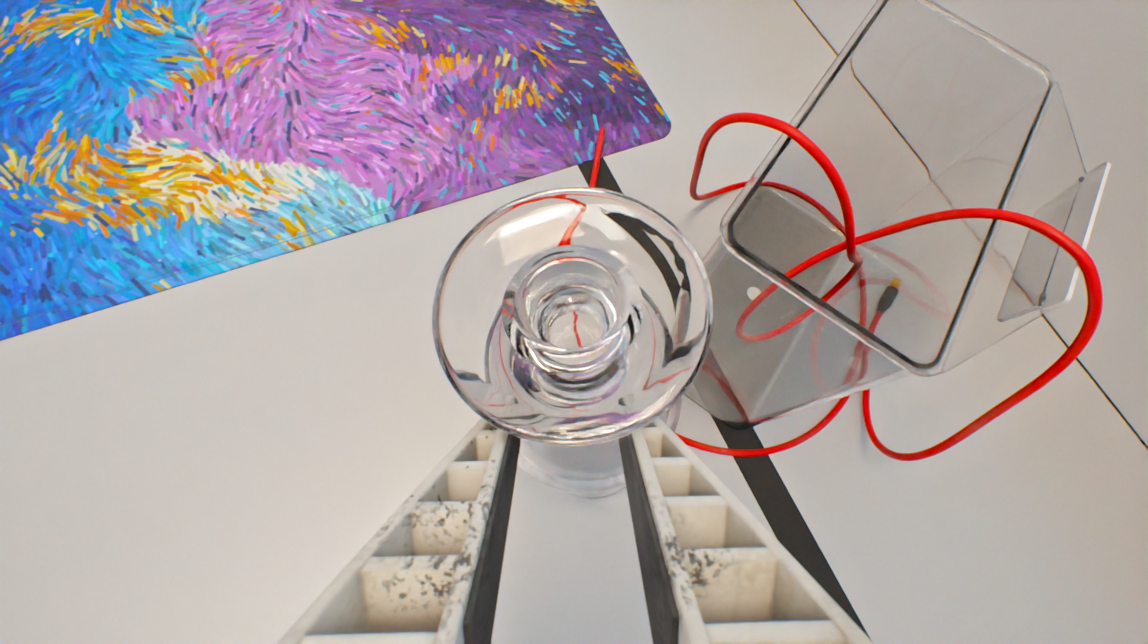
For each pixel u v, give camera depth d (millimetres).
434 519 98
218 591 293
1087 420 414
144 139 387
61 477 302
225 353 341
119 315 340
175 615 286
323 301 363
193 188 378
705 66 501
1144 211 364
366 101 428
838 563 346
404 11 471
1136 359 398
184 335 341
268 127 406
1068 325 432
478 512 97
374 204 394
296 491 317
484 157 424
